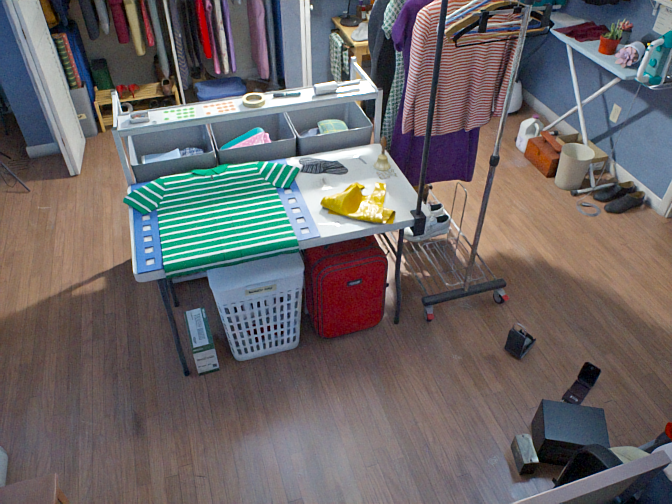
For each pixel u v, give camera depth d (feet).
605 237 11.040
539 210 11.681
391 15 7.950
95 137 13.883
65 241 10.950
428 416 8.087
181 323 9.392
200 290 9.963
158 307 9.660
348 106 9.961
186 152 9.326
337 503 7.150
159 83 14.457
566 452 7.249
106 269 10.361
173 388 8.438
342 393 8.379
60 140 11.921
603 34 10.607
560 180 12.141
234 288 7.537
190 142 9.523
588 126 13.158
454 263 10.482
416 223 7.604
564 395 8.244
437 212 10.549
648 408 8.164
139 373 8.639
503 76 8.390
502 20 7.643
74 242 10.927
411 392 8.390
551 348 8.998
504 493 7.238
